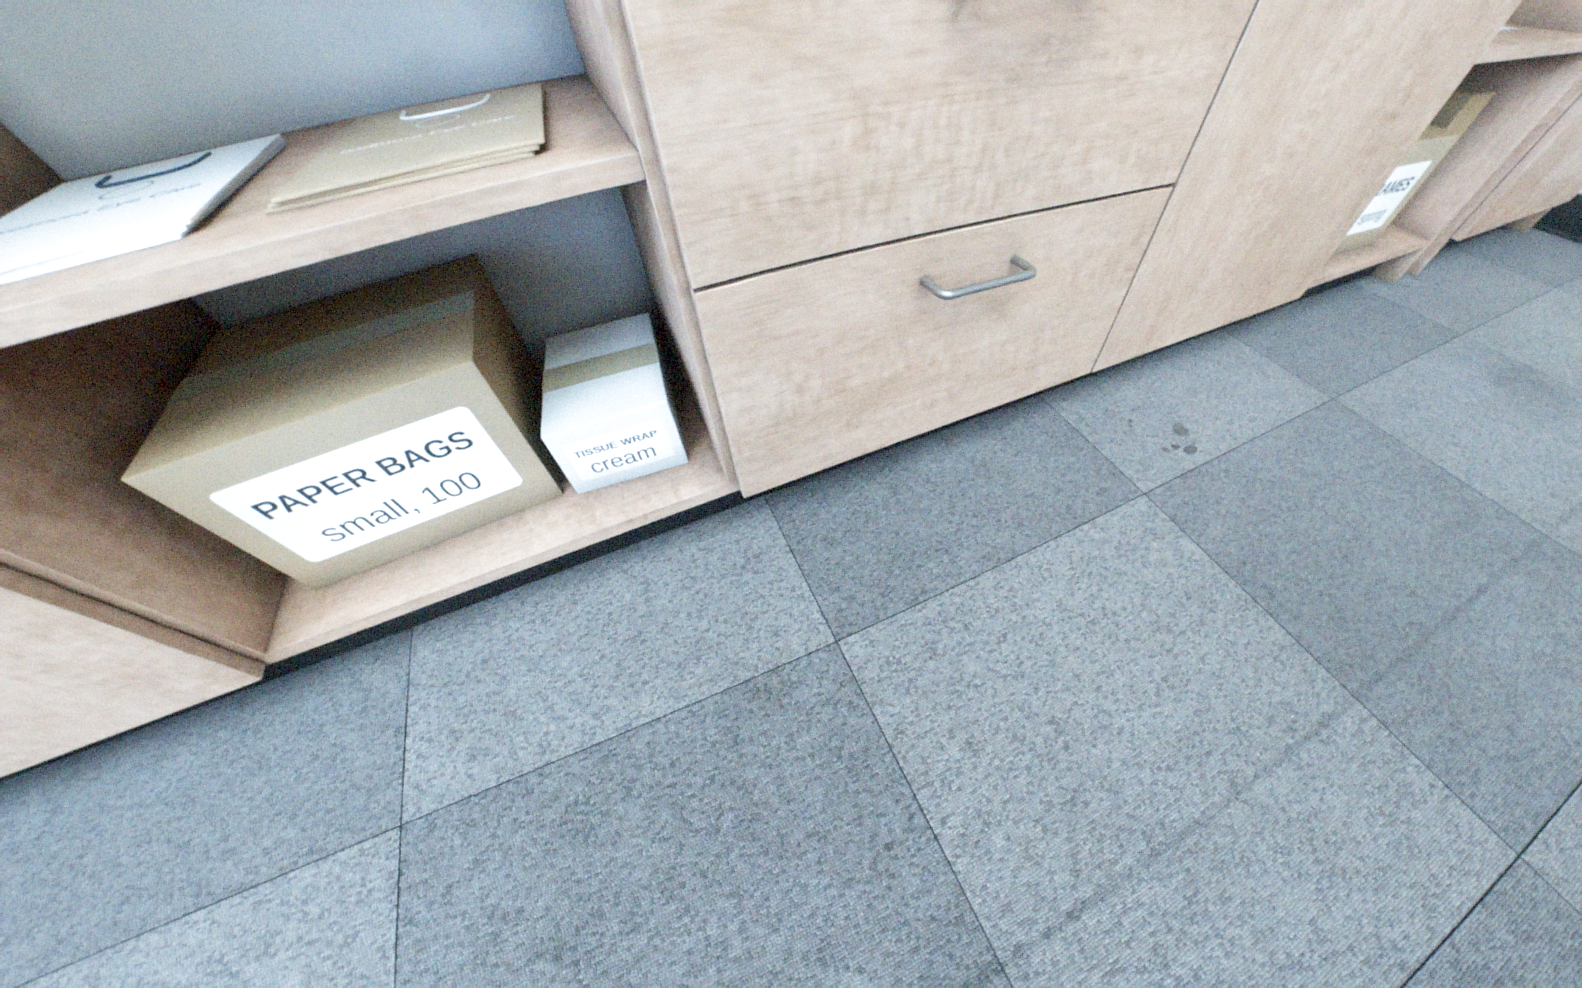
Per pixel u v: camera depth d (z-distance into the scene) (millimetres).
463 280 527
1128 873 415
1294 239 684
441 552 535
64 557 327
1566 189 1059
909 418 608
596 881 427
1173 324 711
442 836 449
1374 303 992
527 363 651
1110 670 532
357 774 484
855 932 399
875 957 388
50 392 350
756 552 649
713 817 459
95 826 451
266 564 498
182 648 395
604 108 400
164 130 415
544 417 521
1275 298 795
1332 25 428
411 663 562
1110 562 618
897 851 437
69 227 279
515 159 316
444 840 447
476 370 431
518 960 390
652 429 547
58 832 447
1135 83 394
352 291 531
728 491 593
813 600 603
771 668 552
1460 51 530
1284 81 455
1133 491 688
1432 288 1031
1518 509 639
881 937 396
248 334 484
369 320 484
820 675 545
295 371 432
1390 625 544
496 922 407
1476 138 852
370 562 516
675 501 569
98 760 493
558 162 307
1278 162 543
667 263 379
